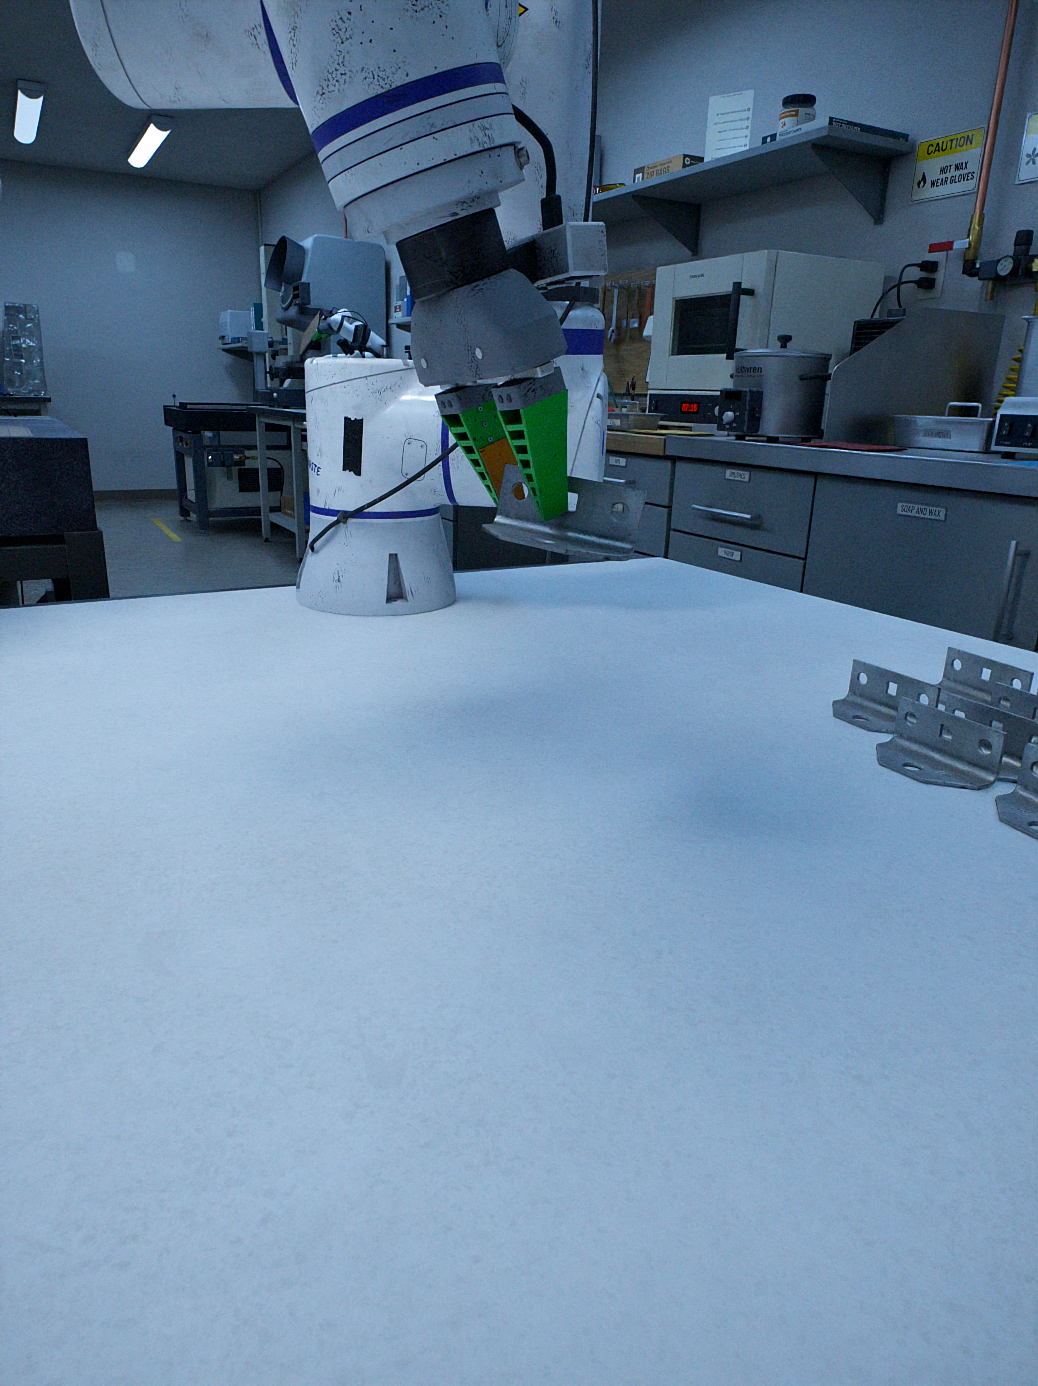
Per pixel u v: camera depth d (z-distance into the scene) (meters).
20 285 7.126
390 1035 0.380
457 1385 0.247
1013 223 2.175
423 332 0.511
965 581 1.596
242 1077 0.354
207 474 6.255
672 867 0.522
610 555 0.507
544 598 1.195
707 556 2.183
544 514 0.523
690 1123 0.338
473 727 0.730
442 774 0.639
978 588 1.576
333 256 5.260
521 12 0.882
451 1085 0.353
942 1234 0.296
